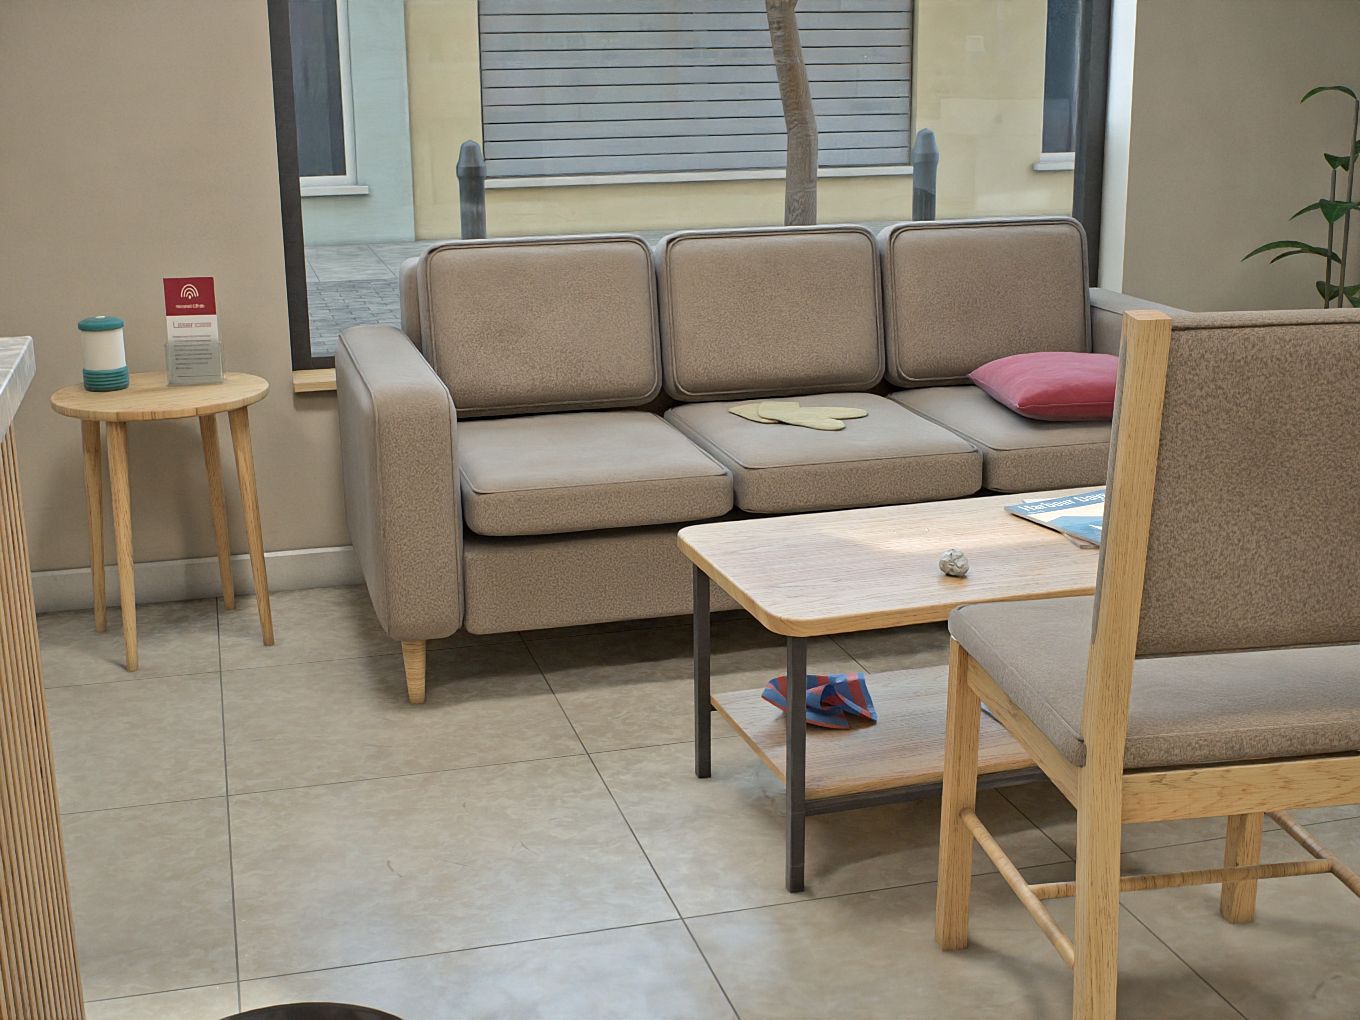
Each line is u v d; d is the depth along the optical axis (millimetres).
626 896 2441
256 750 2963
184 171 3561
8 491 1487
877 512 2824
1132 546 1658
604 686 3241
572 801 2750
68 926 1649
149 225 3570
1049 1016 2123
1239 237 4257
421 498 3001
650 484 3098
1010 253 3748
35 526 3664
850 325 3667
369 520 3069
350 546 3852
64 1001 1560
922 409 3630
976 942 2302
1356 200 4319
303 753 2949
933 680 2844
